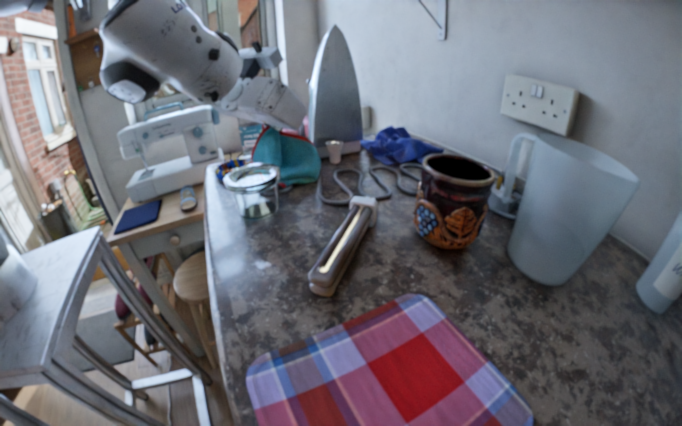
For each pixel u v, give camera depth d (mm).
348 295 236
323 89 454
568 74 274
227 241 313
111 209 978
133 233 613
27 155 1227
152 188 763
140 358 957
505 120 434
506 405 126
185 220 677
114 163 908
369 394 153
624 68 177
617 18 147
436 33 502
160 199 760
